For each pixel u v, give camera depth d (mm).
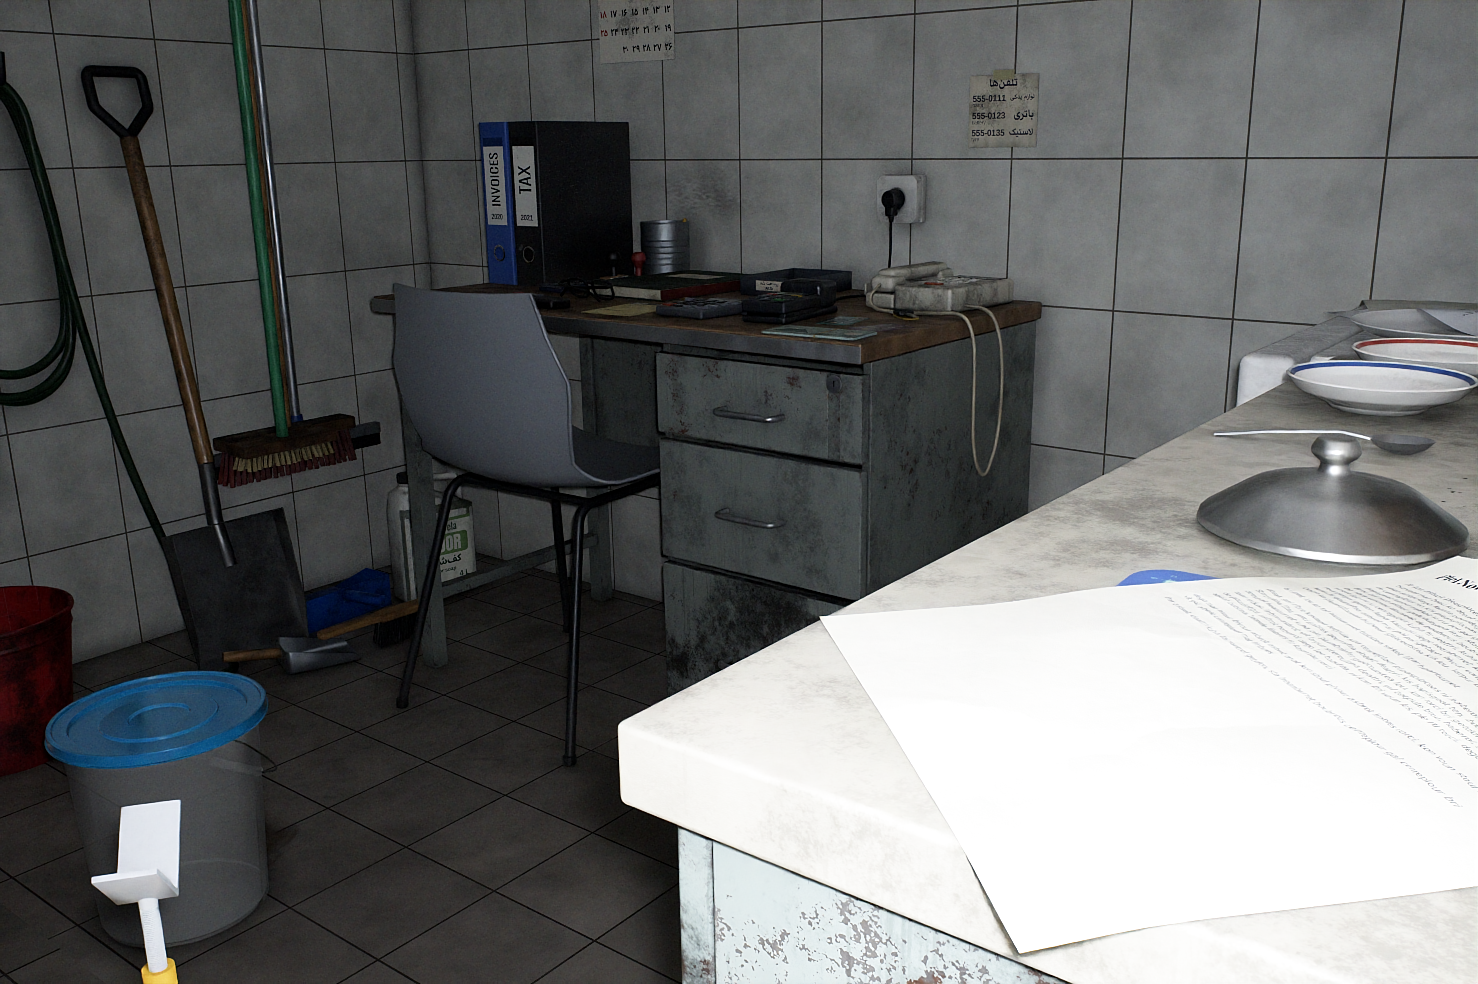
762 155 2543
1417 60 1820
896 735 403
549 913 1783
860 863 365
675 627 2138
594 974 1651
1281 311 2006
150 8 2593
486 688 2526
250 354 2882
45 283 2512
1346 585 529
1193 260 2072
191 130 2697
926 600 523
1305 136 1931
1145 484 695
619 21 2691
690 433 2025
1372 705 412
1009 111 2207
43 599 2354
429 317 2169
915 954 375
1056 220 2199
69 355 2501
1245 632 474
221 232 2784
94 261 2580
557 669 2614
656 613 2919
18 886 1864
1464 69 1788
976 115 2246
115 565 2708
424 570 2571
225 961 1686
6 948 1719
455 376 2185
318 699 2485
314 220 2959
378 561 3247
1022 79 2181
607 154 2652
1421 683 428
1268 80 1946
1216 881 322
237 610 2673
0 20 2379
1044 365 2270
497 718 2393
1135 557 574
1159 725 400
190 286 2747
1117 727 399
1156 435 2172
